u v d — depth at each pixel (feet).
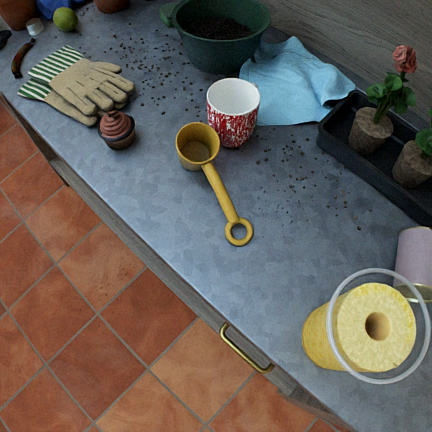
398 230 1.617
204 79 2.055
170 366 3.873
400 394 1.268
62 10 2.154
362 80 2.109
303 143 1.841
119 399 3.678
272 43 2.249
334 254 1.557
